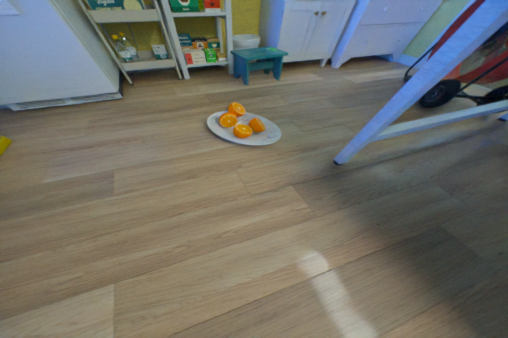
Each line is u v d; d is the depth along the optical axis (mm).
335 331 413
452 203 657
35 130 923
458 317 434
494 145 896
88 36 940
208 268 498
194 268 498
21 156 790
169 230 571
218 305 442
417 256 529
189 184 698
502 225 600
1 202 631
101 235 556
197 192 673
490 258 528
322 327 417
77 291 457
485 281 487
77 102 1079
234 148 850
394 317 432
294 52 1440
